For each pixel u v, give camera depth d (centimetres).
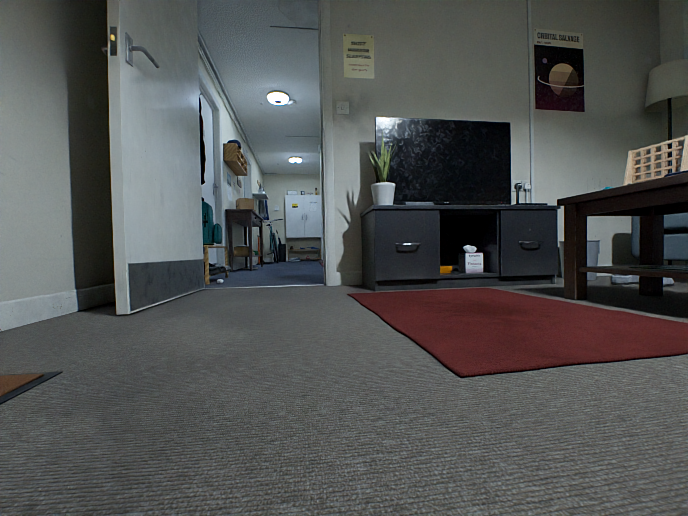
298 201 805.3
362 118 209.5
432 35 214.0
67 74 126.6
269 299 152.2
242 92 400.1
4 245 97.9
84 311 127.7
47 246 115.5
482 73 219.4
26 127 106.7
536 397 46.3
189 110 179.6
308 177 828.4
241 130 505.7
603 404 43.5
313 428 39.7
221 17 269.7
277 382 54.2
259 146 606.6
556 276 229.8
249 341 80.0
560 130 228.4
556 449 34.1
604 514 25.3
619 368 56.2
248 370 60.1
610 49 232.0
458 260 217.6
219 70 349.8
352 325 95.2
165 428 40.1
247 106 439.1
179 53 166.1
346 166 209.1
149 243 132.4
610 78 232.7
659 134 239.6
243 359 66.4
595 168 233.0
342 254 210.5
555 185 229.1
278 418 42.3
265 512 26.7
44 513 26.4
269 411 44.2
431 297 143.2
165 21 149.7
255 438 37.7
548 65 225.6
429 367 59.7
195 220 186.3
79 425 40.9
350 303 135.6
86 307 134.3
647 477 29.2
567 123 229.0
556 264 186.4
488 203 200.6
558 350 65.3
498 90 221.3
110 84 112.7
